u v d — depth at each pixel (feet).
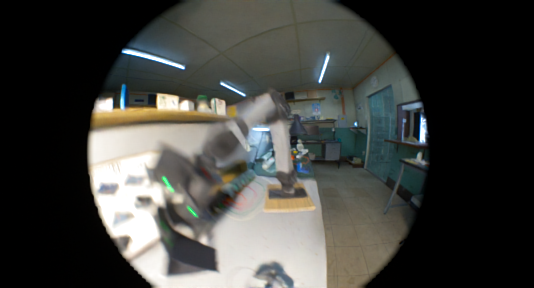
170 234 0.359
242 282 0.391
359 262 1.118
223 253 0.636
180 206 0.472
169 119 1.115
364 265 0.959
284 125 1.081
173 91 6.209
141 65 2.246
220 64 4.731
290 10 1.524
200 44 2.797
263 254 0.633
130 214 0.463
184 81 5.414
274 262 0.549
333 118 8.796
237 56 4.270
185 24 1.523
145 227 0.530
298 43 3.262
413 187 1.524
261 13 1.737
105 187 0.328
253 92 10.173
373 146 6.809
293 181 1.301
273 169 2.726
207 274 0.418
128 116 0.514
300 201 1.274
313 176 2.018
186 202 0.474
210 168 0.550
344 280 0.882
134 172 0.663
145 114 0.656
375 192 3.483
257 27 2.420
